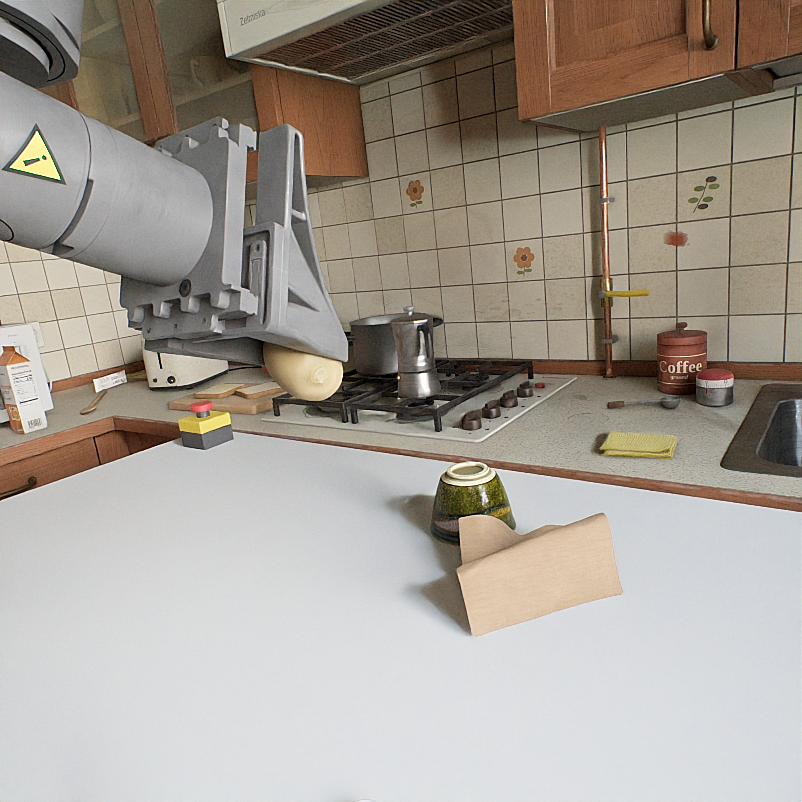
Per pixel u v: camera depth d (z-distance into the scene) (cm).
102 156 23.8
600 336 149.3
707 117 126.0
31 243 24.0
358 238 183.0
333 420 136.0
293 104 151.4
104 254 25.6
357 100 170.1
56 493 102.0
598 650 49.9
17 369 157.7
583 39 106.0
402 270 177.0
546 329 156.7
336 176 166.2
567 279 150.3
